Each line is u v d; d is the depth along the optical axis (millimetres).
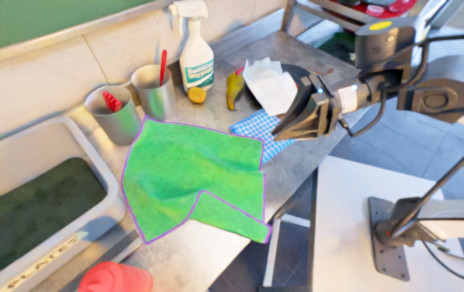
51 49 441
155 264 426
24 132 444
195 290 404
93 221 384
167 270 421
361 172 665
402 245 530
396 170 1573
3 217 451
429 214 414
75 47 468
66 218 452
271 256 1100
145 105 588
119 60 555
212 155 564
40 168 500
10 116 465
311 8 886
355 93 323
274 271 1182
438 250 544
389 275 500
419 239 452
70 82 504
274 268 1191
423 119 1874
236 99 702
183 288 405
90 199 476
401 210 466
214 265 428
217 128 630
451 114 280
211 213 472
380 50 288
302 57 850
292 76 852
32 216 453
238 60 825
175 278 414
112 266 287
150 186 496
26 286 375
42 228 440
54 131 475
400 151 1672
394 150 1676
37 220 449
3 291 337
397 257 522
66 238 359
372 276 506
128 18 486
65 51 460
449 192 1486
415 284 501
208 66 650
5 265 403
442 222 399
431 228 416
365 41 292
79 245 409
